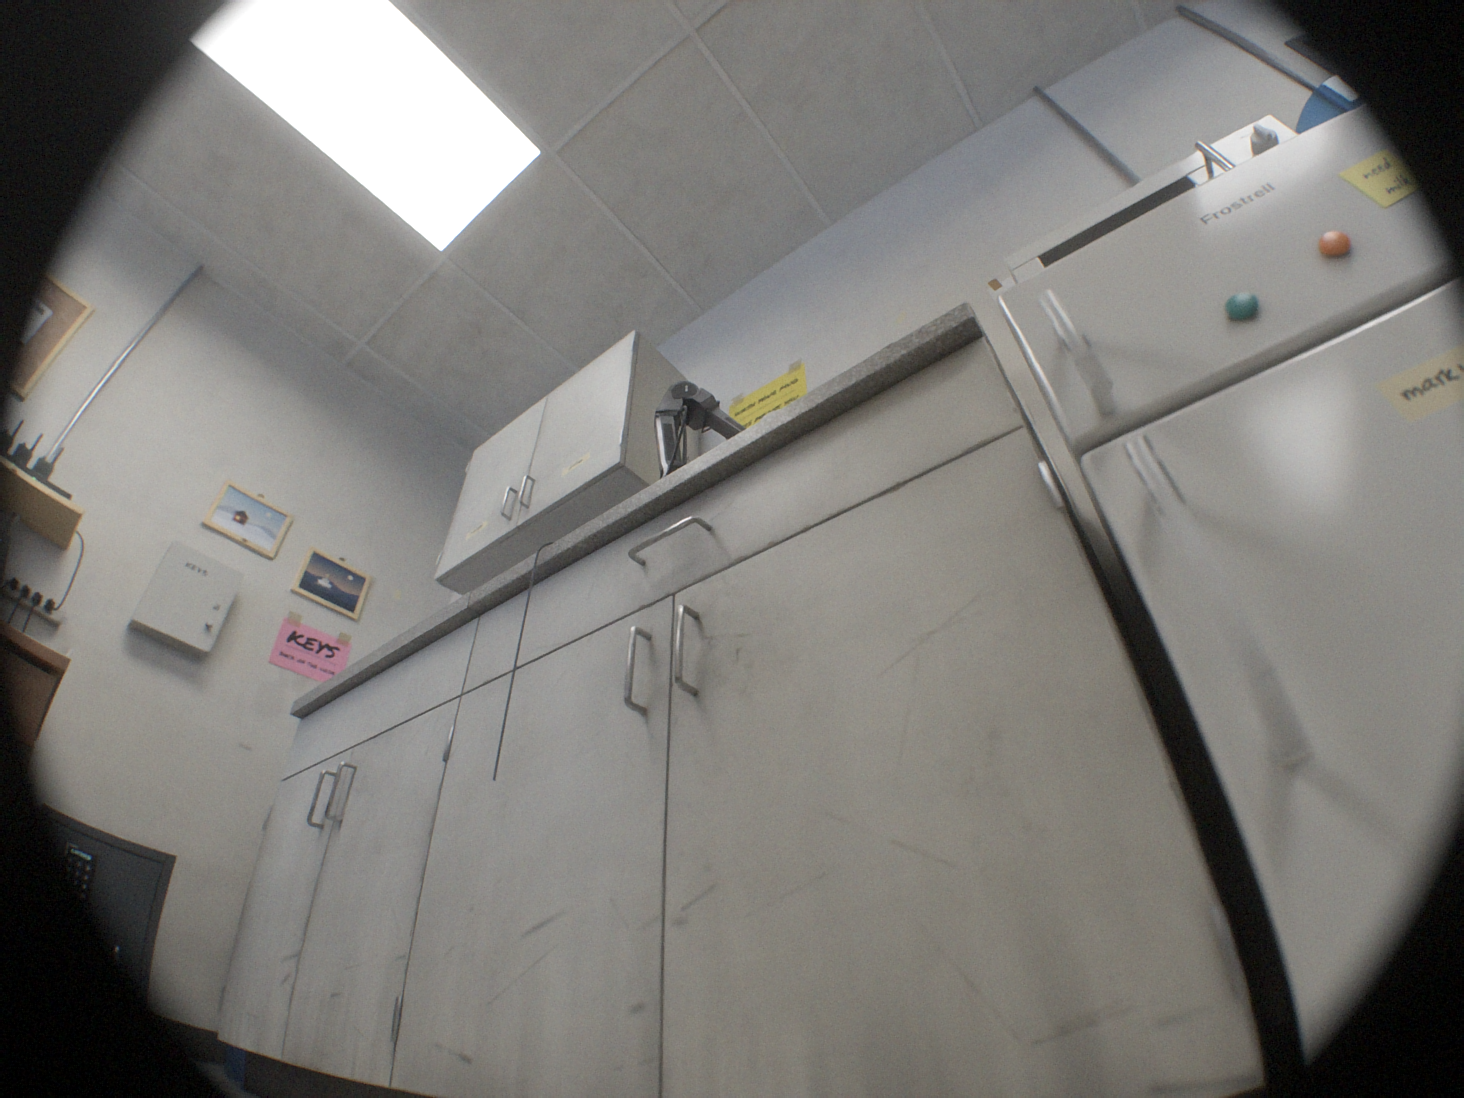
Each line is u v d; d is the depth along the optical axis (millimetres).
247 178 2084
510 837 869
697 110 2058
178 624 1813
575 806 823
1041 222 1712
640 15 1825
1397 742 364
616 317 2660
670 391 1402
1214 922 395
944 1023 463
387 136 2029
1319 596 436
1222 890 578
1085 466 612
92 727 1554
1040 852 486
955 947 487
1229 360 566
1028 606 592
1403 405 449
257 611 2097
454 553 2114
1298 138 621
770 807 652
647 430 1916
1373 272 509
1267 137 793
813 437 898
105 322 1940
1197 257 639
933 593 660
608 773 816
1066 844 478
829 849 592
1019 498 654
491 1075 684
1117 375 634
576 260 2456
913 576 685
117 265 2025
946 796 553
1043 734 529
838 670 684
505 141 2082
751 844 644
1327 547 447
